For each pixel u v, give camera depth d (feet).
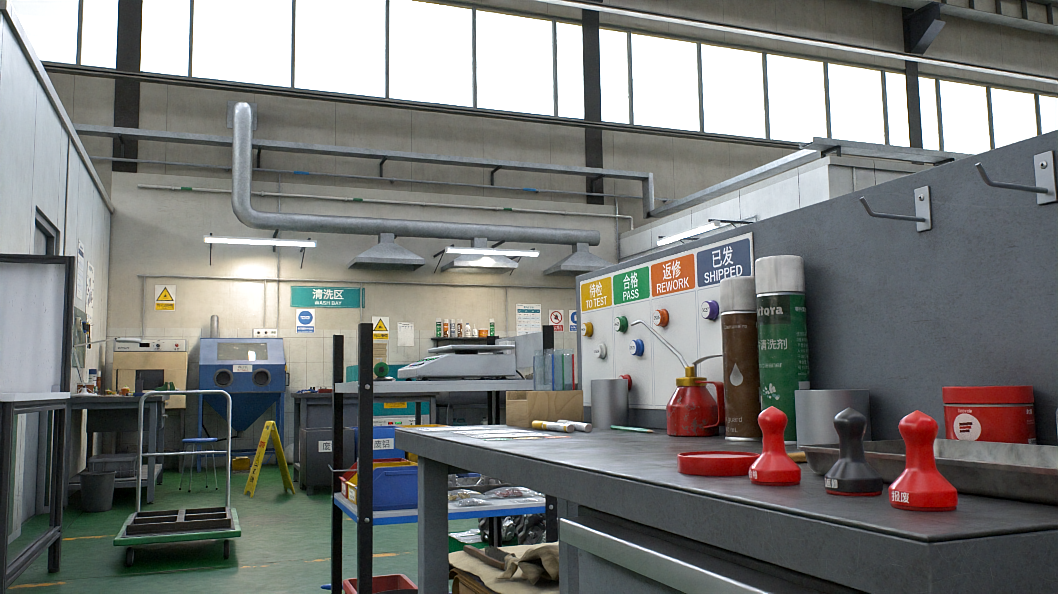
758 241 4.084
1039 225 2.703
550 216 37.860
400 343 34.811
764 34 42.380
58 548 13.578
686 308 4.666
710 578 2.094
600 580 2.920
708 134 40.412
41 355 14.017
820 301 3.661
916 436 1.749
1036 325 2.705
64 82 31.318
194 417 31.732
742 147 42.014
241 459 29.812
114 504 21.584
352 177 34.493
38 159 18.061
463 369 8.949
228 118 33.255
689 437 4.126
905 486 1.737
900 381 3.229
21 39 15.786
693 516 2.140
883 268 3.324
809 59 44.522
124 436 30.822
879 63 45.840
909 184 3.210
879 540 1.551
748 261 4.140
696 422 4.161
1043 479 1.755
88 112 31.505
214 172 32.895
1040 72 50.348
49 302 14.115
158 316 31.646
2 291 13.898
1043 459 2.289
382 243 33.528
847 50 45.119
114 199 31.518
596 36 39.624
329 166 34.530
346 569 13.430
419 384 8.631
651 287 5.039
